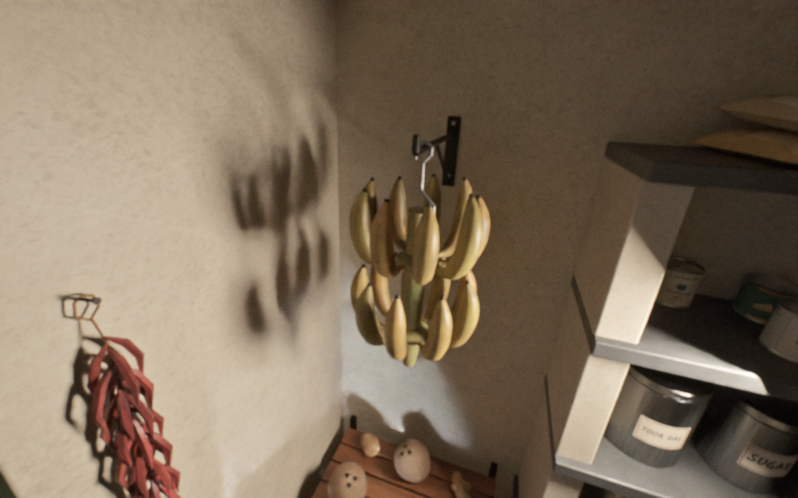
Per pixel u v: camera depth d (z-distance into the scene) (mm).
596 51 657
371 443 1085
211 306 573
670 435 652
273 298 739
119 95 389
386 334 556
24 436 353
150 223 448
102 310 408
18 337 337
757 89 599
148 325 468
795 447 591
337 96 860
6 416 336
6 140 307
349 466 946
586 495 813
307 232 832
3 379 330
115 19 374
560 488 733
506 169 786
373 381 1156
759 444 616
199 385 573
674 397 624
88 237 382
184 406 549
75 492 410
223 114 534
